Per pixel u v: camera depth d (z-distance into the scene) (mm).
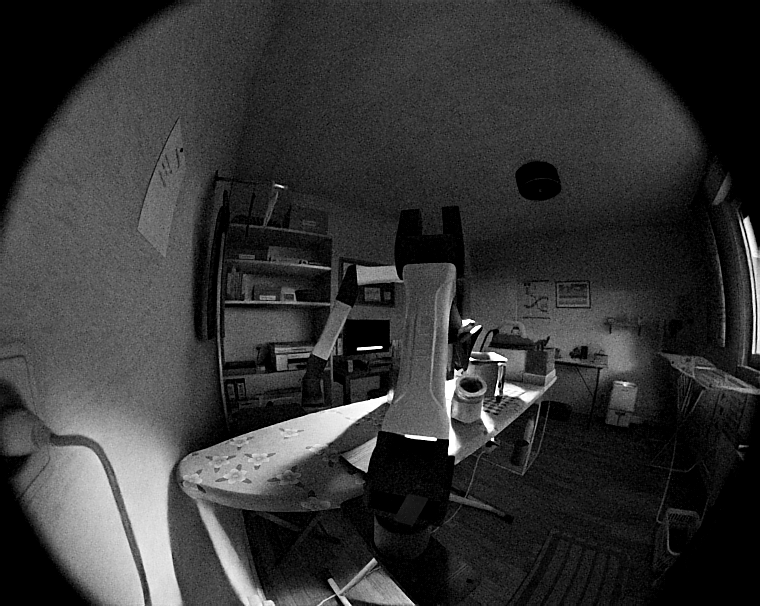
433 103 847
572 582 330
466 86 664
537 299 2700
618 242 1578
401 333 2789
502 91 624
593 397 1819
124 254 164
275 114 888
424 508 178
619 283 1665
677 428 478
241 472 308
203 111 252
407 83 712
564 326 2382
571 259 2200
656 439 895
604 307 1880
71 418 64
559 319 2440
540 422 2120
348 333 2176
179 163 258
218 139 493
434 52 472
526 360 929
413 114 963
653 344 1301
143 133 104
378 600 526
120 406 155
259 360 1872
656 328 1260
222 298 727
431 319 227
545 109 627
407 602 508
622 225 1468
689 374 431
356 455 389
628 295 1575
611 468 977
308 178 1704
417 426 191
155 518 146
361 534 203
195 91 163
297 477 321
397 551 158
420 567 151
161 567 94
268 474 317
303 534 727
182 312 499
